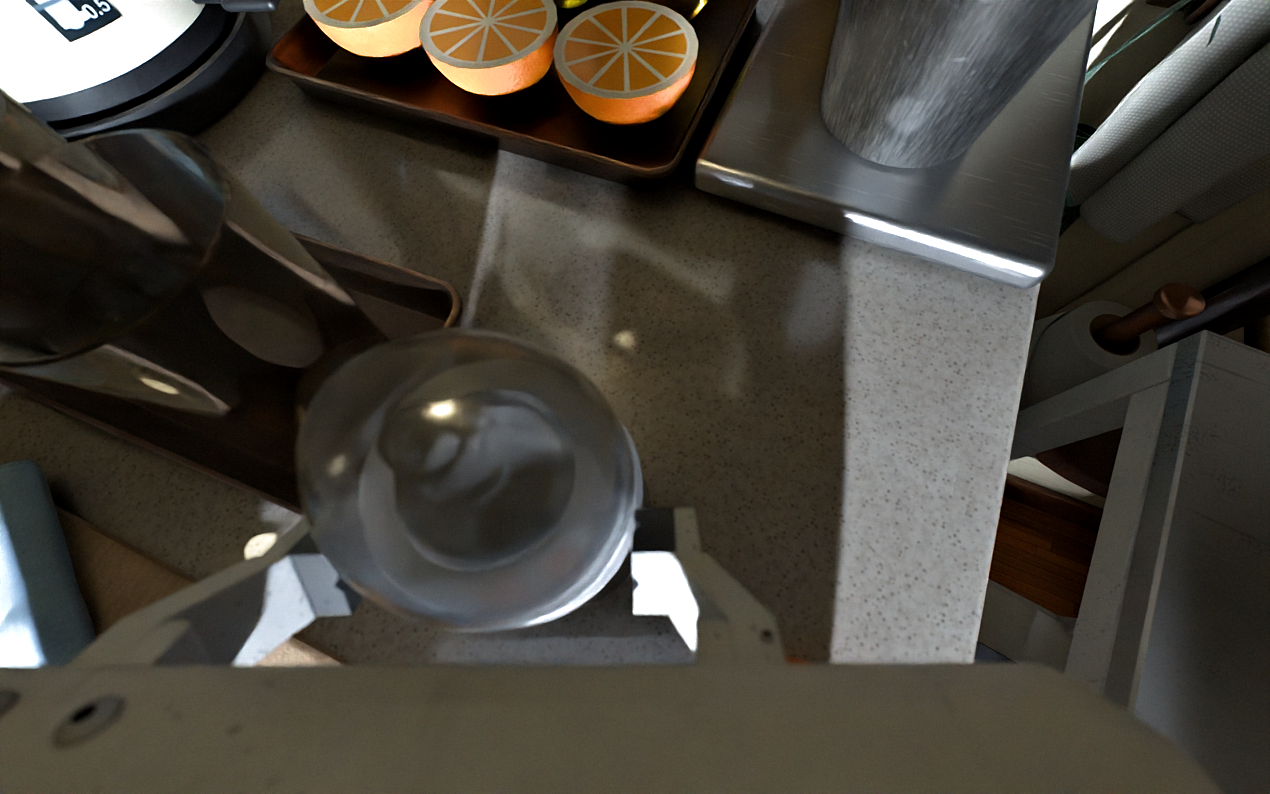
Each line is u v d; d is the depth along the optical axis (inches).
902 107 7.57
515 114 10.66
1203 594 8.59
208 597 3.39
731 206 9.66
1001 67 6.71
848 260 9.09
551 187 10.01
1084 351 15.83
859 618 6.89
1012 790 1.98
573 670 2.54
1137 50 12.42
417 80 11.17
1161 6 11.45
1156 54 12.34
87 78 9.54
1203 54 11.09
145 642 3.03
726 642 2.97
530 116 10.62
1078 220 16.98
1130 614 8.83
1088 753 2.10
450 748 2.16
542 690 2.41
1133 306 19.13
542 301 9.01
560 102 10.74
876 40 7.05
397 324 8.81
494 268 9.32
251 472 7.54
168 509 7.84
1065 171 8.62
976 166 8.70
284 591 3.84
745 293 8.91
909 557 7.16
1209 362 10.16
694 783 2.02
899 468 7.65
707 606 3.40
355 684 2.46
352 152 10.58
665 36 9.36
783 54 9.96
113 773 2.09
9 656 6.44
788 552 7.25
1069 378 16.83
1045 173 8.59
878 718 2.25
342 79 11.28
